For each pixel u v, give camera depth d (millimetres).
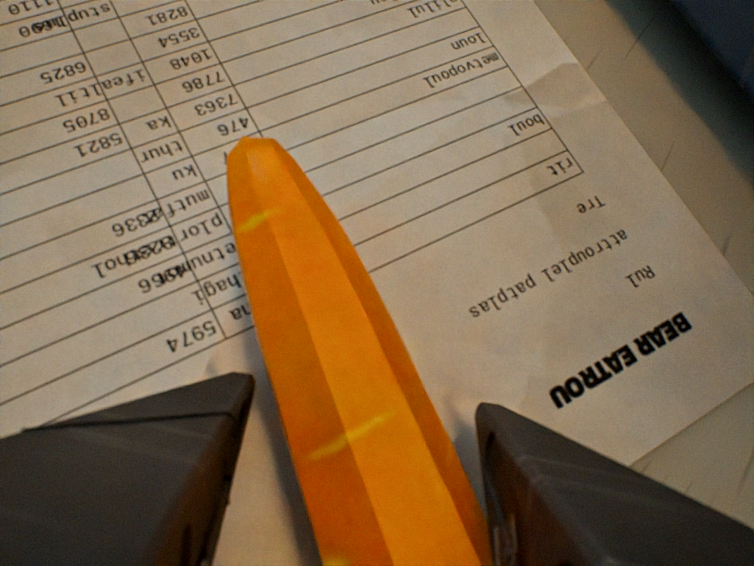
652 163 146
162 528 52
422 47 148
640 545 60
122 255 119
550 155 143
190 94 133
